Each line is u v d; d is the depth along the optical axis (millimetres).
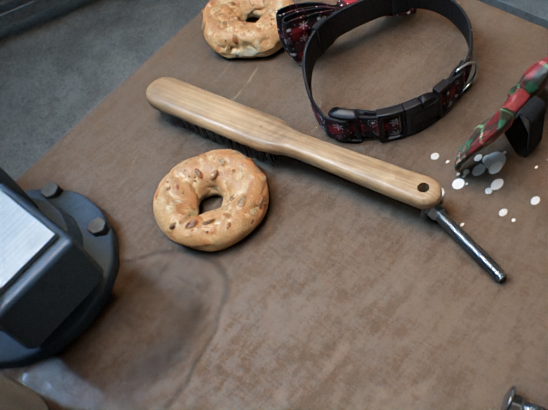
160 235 556
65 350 511
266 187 548
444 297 502
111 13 2041
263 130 556
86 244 536
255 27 631
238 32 630
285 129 554
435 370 474
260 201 537
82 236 539
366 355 485
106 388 492
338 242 536
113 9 2049
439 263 517
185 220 526
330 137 582
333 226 544
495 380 466
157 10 2024
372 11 616
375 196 554
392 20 657
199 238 524
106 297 527
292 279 523
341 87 619
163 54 666
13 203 473
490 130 497
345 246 533
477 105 592
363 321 499
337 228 542
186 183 550
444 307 498
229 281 528
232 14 653
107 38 1984
